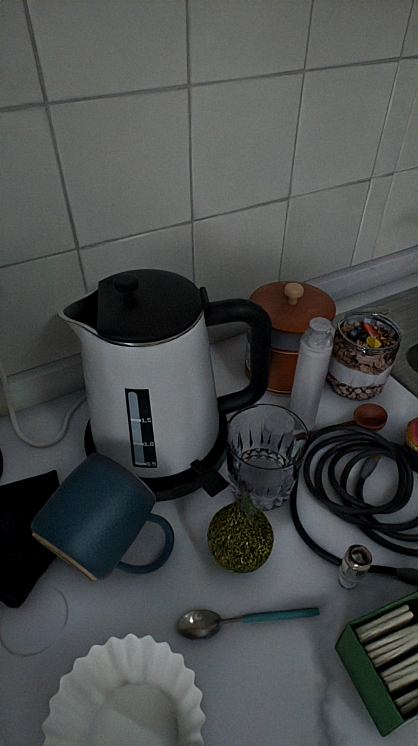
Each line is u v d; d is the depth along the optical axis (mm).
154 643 383
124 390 450
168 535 487
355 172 690
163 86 490
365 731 386
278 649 430
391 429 619
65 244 544
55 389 648
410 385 673
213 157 566
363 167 691
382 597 464
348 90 599
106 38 440
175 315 431
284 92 559
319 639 436
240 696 404
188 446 513
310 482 550
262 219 660
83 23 424
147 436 484
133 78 471
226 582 474
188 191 578
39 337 604
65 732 361
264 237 682
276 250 710
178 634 439
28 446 598
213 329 725
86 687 382
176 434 493
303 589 469
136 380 440
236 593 466
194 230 618
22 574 459
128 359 427
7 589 446
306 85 567
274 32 510
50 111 455
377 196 743
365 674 382
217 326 726
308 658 425
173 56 477
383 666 389
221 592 467
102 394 469
